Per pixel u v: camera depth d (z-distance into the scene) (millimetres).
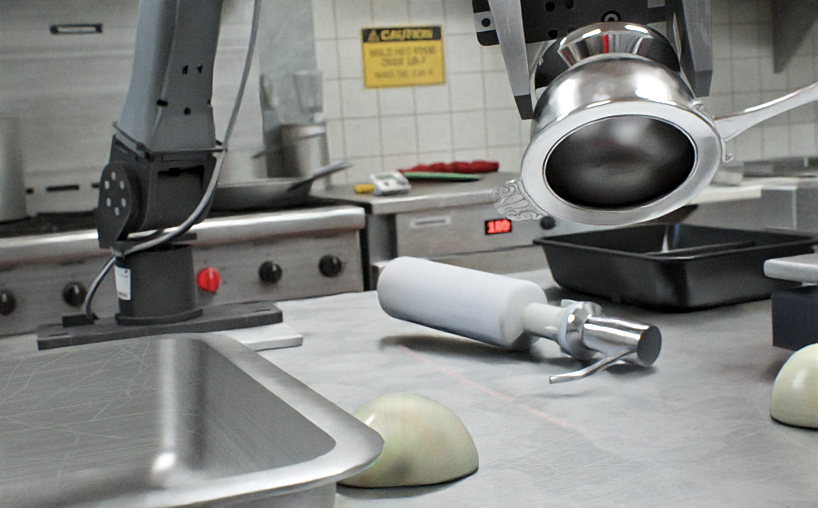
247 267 2286
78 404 526
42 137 2804
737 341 754
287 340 837
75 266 2162
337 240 2353
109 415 531
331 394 682
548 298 979
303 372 749
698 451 522
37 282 2138
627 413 595
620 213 436
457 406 634
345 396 675
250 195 2385
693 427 562
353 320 936
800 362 561
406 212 2387
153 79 817
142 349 538
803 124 3759
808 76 3752
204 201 851
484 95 3319
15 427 516
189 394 537
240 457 459
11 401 516
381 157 3214
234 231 2236
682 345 753
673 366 695
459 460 505
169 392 540
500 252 2468
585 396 637
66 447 523
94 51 2836
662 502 459
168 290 872
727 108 3641
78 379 527
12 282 2121
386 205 2362
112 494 515
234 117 847
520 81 416
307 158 2958
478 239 2451
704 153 408
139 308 871
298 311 1001
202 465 520
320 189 2941
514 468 516
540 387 664
